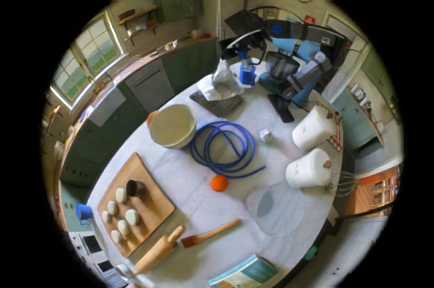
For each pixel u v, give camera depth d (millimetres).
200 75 1805
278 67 383
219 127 393
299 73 270
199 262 203
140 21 504
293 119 415
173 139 378
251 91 503
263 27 140
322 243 645
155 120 320
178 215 277
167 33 1011
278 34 151
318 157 206
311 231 222
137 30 557
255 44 192
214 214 282
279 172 332
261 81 515
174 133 389
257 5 755
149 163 349
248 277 150
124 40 585
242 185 319
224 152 366
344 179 1048
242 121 419
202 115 434
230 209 288
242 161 352
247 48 219
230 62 1975
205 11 836
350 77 692
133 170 313
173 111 356
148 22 568
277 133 396
